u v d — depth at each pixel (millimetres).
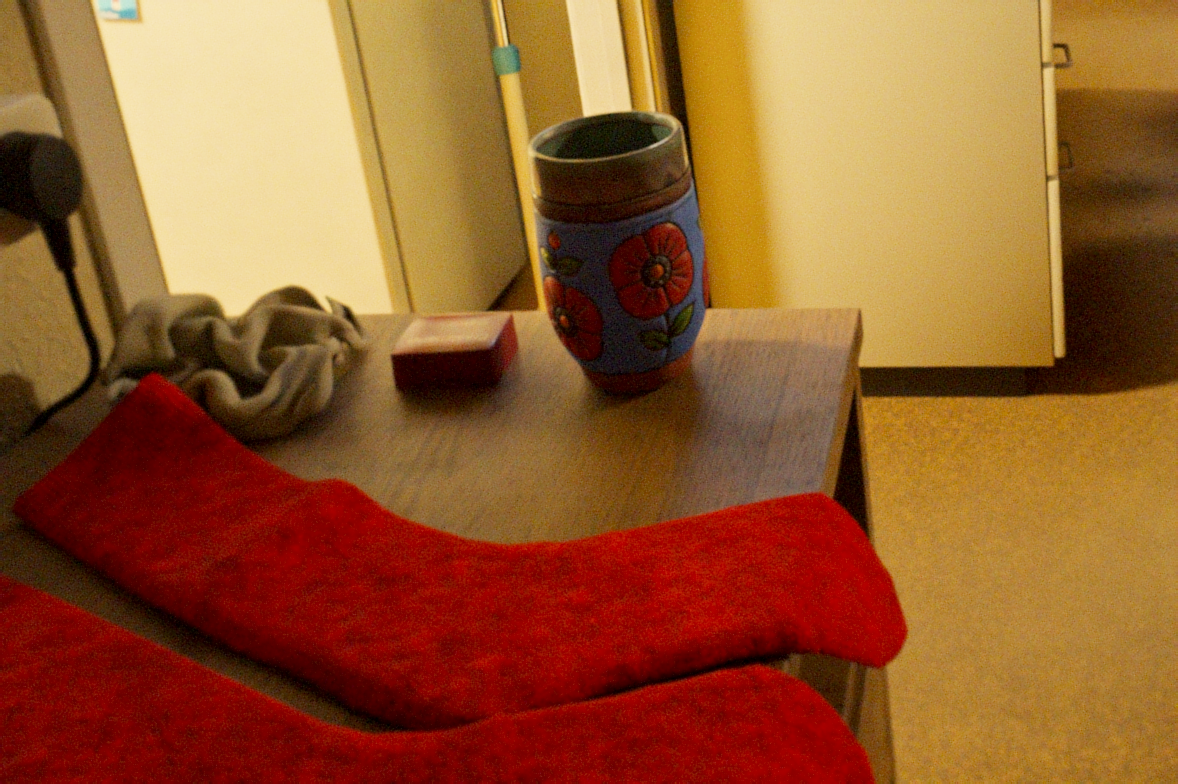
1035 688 1376
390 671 417
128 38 1957
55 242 584
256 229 2025
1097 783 1249
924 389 1976
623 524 497
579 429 570
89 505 534
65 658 440
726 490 513
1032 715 1340
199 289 2080
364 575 469
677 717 386
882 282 1910
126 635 449
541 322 679
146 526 514
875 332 1937
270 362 630
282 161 1978
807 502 487
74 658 440
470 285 2309
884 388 1987
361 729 405
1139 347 2066
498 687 405
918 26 1779
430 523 511
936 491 1740
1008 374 1944
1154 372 1986
